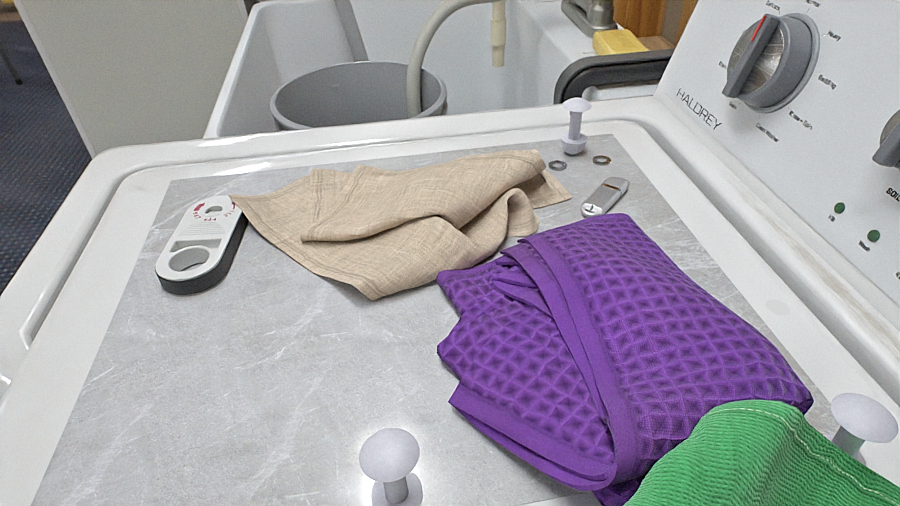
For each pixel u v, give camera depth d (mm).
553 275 340
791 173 437
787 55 427
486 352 309
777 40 435
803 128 431
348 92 955
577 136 505
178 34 1770
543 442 269
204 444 295
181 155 540
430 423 302
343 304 373
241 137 566
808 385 316
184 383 326
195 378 328
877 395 314
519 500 268
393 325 357
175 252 393
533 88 1010
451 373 327
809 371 325
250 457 289
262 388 322
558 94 744
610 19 887
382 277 367
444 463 284
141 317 367
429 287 384
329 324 359
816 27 429
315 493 273
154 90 1853
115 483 280
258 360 337
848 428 243
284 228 435
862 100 389
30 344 371
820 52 425
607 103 609
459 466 282
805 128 430
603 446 262
